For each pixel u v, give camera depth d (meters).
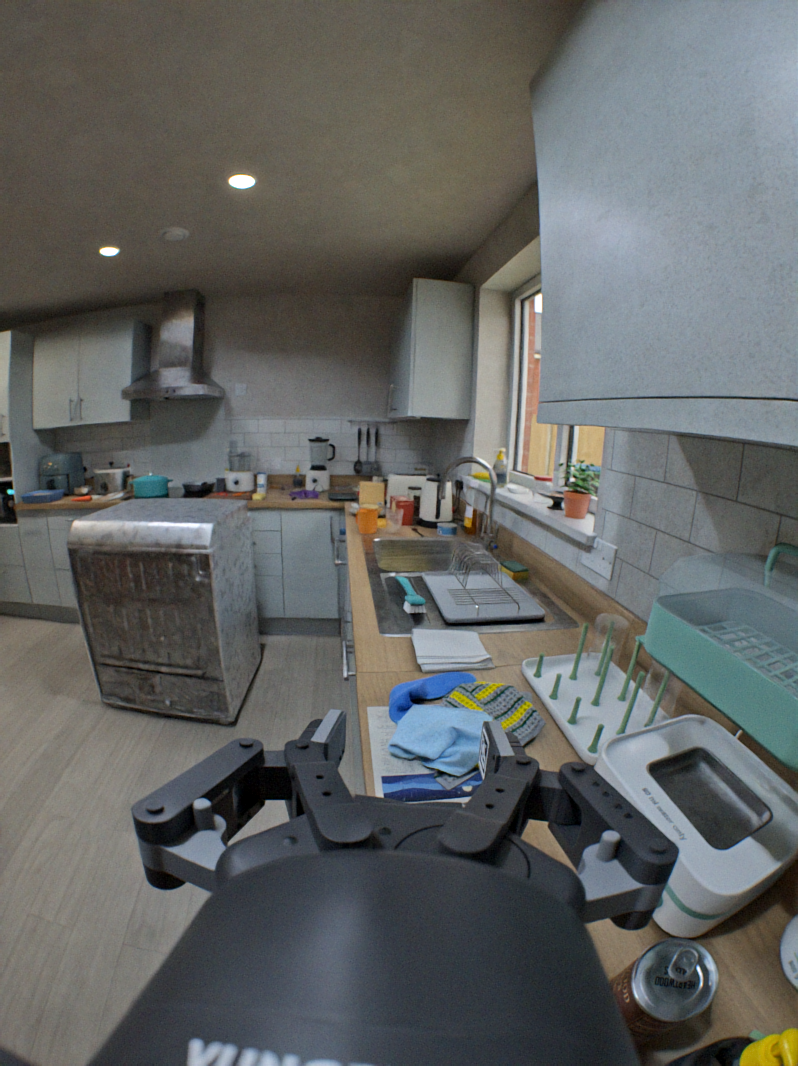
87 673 2.030
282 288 2.549
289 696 2.098
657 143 0.276
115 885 0.896
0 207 0.855
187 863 0.075
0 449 2.560
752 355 0.249
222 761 0.115
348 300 2.732
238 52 0.519
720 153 0.204
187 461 2.906
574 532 1.069
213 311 2.644
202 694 1.777
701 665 0.303
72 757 1.400
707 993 0.122
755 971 0.159
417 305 1.913
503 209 1.362
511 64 0.561
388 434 3.018
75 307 2.307
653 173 0.302
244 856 0.074
